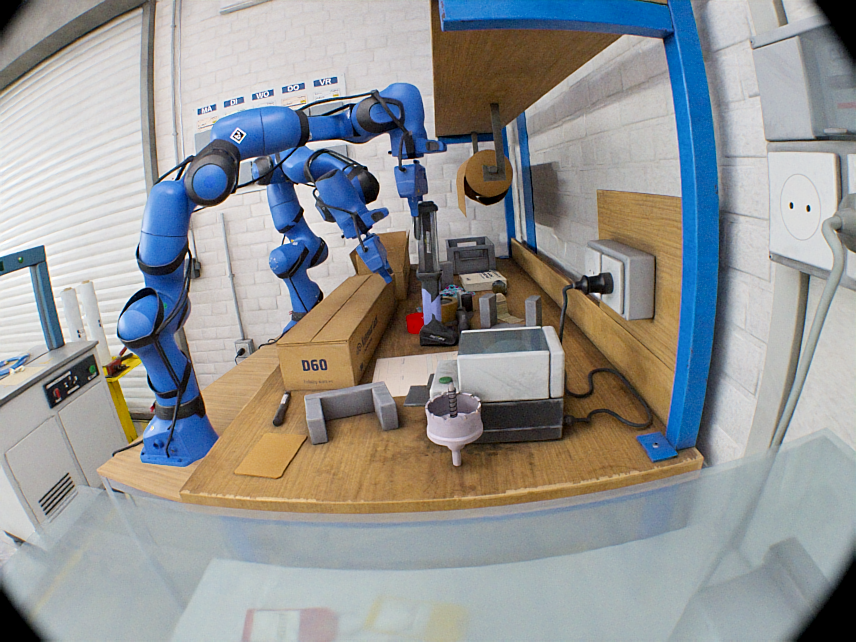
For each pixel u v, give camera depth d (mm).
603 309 921
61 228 2366
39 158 2231
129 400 2663
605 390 787
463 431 578
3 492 1102
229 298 2491
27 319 2554
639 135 738
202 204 785
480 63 756
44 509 1225
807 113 206
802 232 236
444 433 581
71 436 1524
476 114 1420
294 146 918
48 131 2176
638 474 540
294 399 893
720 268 538
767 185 394
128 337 765
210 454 694
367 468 642
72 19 1676
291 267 1479
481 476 596
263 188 2302
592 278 696
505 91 1040
